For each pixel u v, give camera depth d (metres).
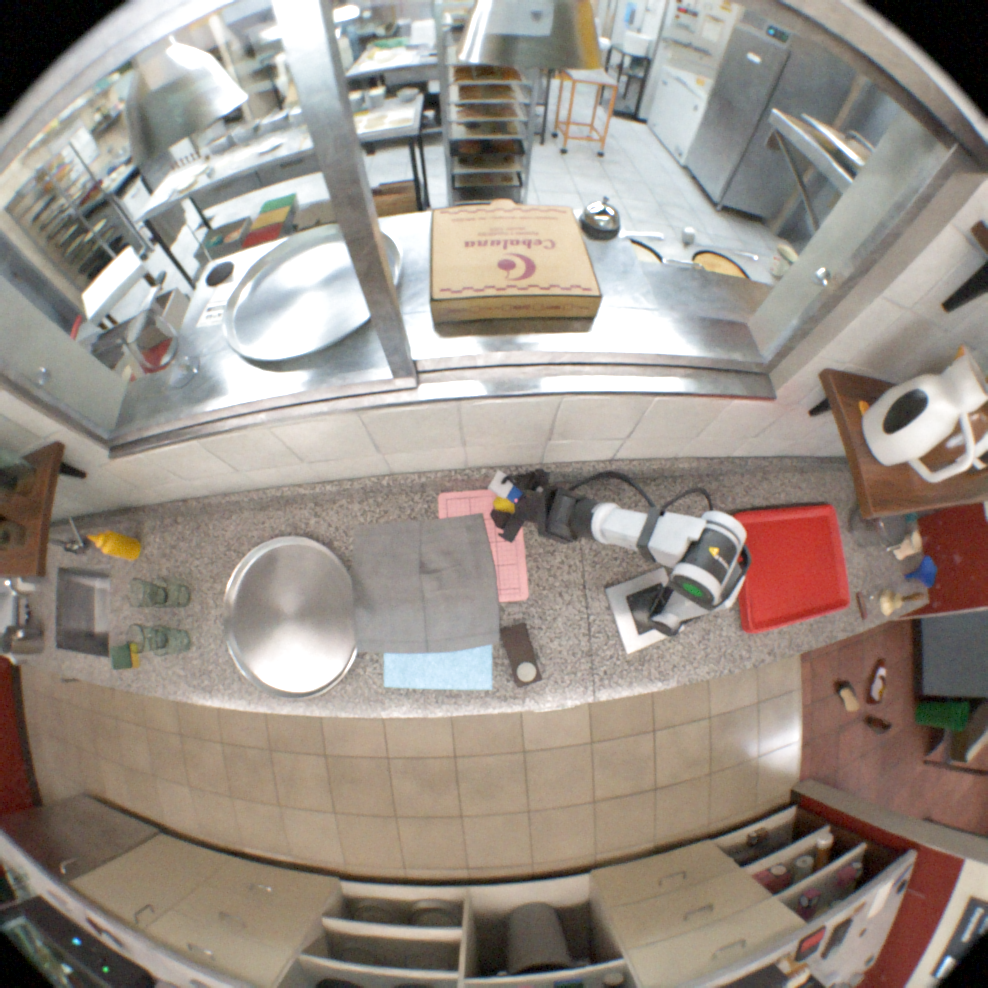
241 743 1.513
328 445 0.644
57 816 0.865
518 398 0.561
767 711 1.584
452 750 1.553
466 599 0.815
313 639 0.792
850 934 0.485
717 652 0.798
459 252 0.527
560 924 1.142
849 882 0.726
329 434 0.607
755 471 0.880
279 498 0.810
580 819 1.478
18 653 0.659
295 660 0.780
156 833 1.210
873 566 0.847
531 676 0.728
